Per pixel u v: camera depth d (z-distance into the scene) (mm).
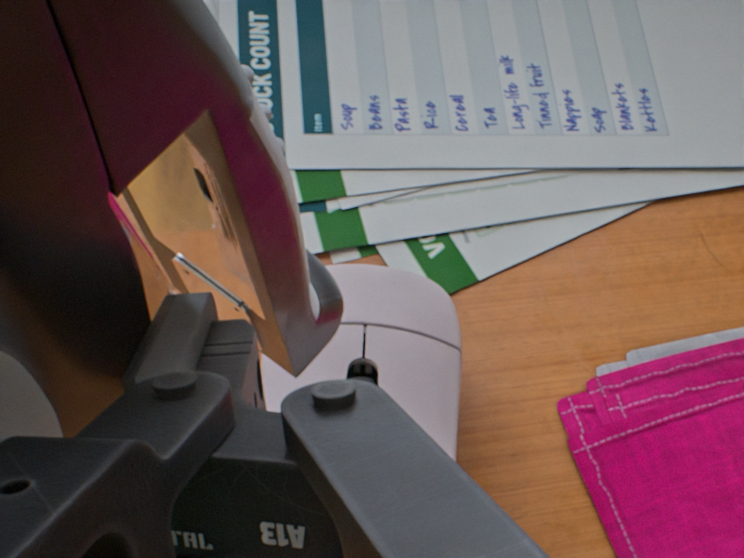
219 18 402
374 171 384
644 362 368
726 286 396
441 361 272
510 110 408
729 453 354
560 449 352
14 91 79
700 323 386
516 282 379
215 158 118
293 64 399
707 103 430
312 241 368
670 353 375
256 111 118
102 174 96
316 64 401
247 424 106
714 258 401
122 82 90
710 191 415
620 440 351
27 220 91
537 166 398
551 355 368
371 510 79
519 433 352
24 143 84
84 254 103
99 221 101
